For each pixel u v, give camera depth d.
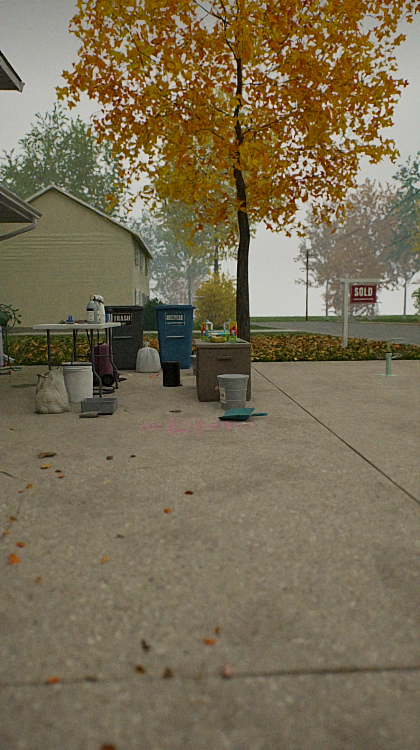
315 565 1.632
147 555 1.713
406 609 1.385
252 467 2.688
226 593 1.473
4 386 5.996
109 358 5.637
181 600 1.440
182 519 2.012
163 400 4.863
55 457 2.926
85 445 3.191
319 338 16.134
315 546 1.765
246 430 3.554
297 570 1.601
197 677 1.134
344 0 10.752
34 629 1.316
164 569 1.617
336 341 14.470
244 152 10.228
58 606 1.418
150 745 0.957
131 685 1.112
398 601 1.424
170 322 7.546
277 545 1.776
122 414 4.190
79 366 4.747
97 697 1.079
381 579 1.542
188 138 11.511
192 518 2.021
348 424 3.710
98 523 1.983
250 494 2.284
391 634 1.278
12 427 3.743
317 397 4.934
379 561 1.654
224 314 35.148
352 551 1.725
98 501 2.220
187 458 2.872
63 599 1.453
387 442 3.179
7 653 1.223
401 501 2.179
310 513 2.058
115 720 1.017
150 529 1.921
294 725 0.999
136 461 2.825
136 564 1.652
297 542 1.797
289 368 7.636
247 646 1.237
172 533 1.884
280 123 14.653
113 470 2.665
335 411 4.212
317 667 1.162
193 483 2.442
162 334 7.575
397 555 1.694
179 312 7.525
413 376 6.490
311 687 1.100
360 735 0.975
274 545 1.776
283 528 1.916
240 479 2.494
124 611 1.390
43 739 0.974
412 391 5.244
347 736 0.972
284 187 12.012
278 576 1.566
